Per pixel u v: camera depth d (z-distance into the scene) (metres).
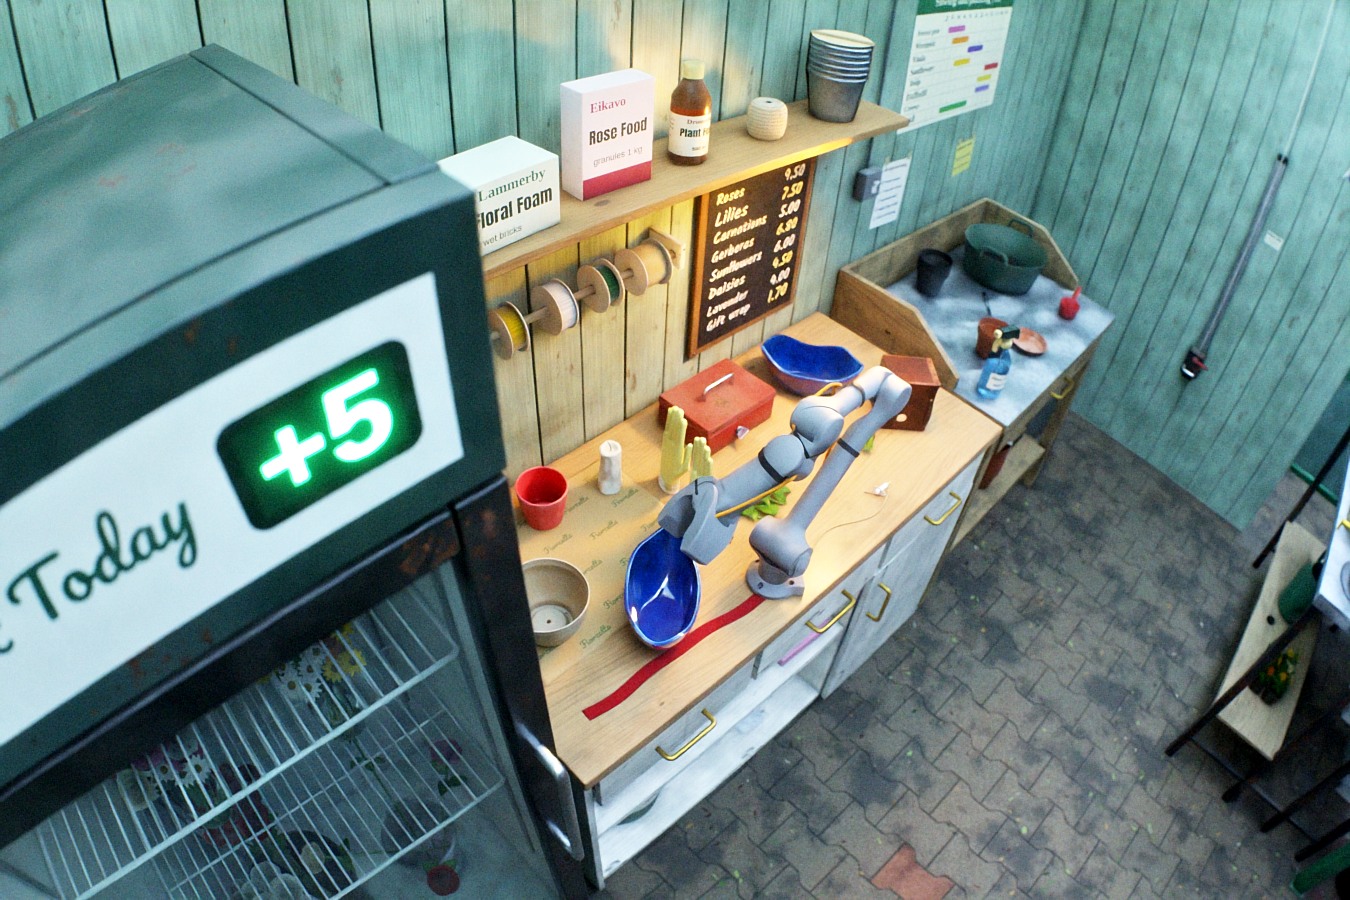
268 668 0.518
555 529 1.648
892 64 1.793
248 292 0.360
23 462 0.301
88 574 0.363
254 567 0.461
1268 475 2.718
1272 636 2.208
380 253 0.408
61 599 0.355
